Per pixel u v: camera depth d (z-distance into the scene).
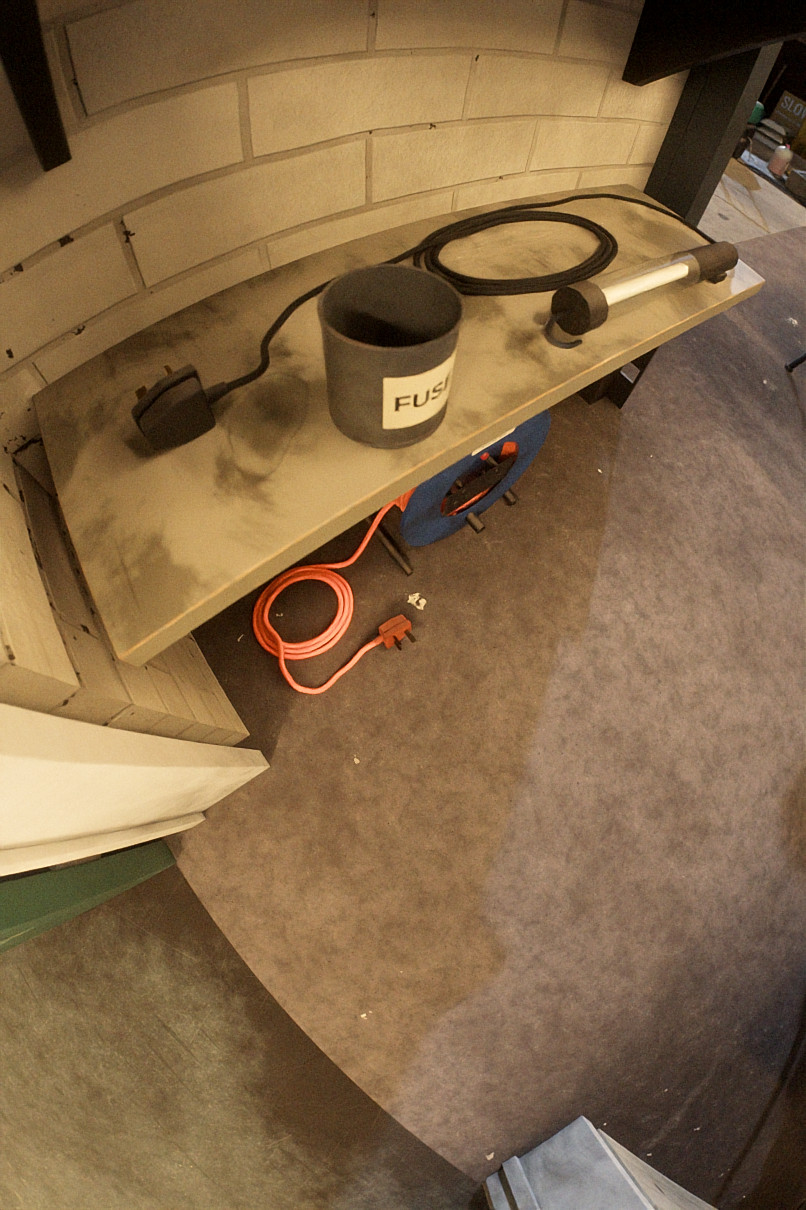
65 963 0.475
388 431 0.286
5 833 0.205
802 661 0.787
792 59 2.720
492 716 0.717
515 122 0.373
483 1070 0.475
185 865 0.582
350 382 0.254
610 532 0.867
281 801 0.640
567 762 0.693
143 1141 0.340
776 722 0.733
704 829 0.652
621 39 0.313
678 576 0.842
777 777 0.690
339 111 0.280
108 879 0.400
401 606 0.779
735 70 0.339
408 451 0.302
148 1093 0.394
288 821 0.629
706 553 0.868
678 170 0.515
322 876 0.600
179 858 0.585
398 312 0.290
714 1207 0.268
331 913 0.577
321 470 0.292
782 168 2.375
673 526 0.887
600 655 0.769
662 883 0.614
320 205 0.352
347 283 0.256
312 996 0.518
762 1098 0.401
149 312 0.333
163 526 0.268
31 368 0.290
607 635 0.784
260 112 0.248
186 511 0.274
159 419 0.254
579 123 0.410
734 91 0.363
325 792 0.652
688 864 0.627
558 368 0.347
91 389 0.310
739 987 0.524
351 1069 0.466
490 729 0.708
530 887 0.611
